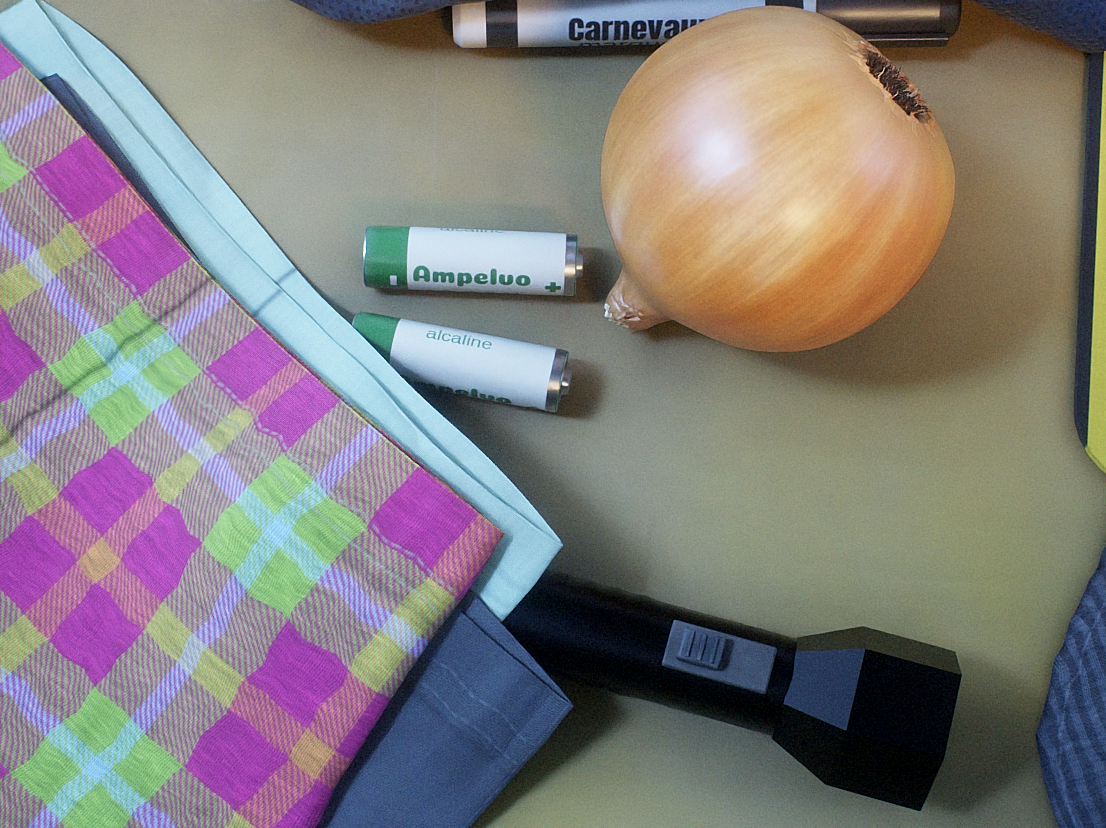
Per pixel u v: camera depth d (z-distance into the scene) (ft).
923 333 1.375
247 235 1.386
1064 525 1.324
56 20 1.447
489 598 1.206
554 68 1.449
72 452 1.293
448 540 1.190
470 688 1.208
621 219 1.233
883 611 1.298
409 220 1.398
